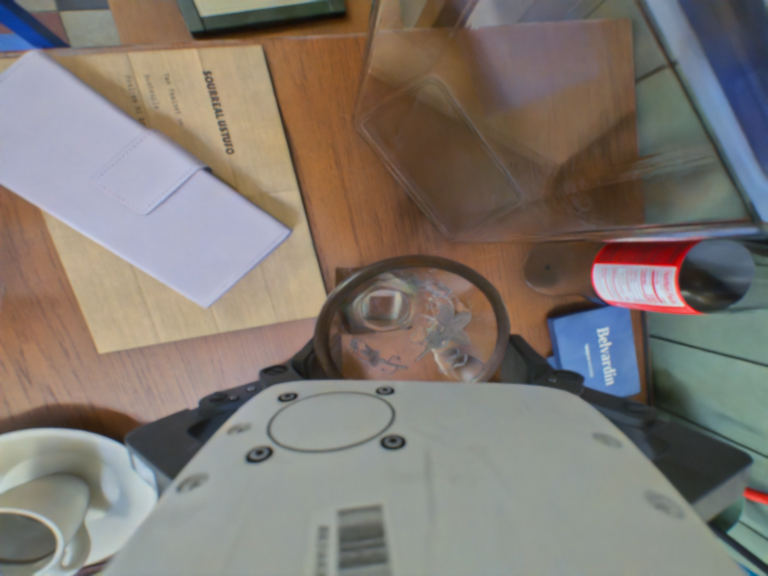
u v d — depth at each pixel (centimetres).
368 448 7.1
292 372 13.1
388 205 27.9
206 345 27.1
